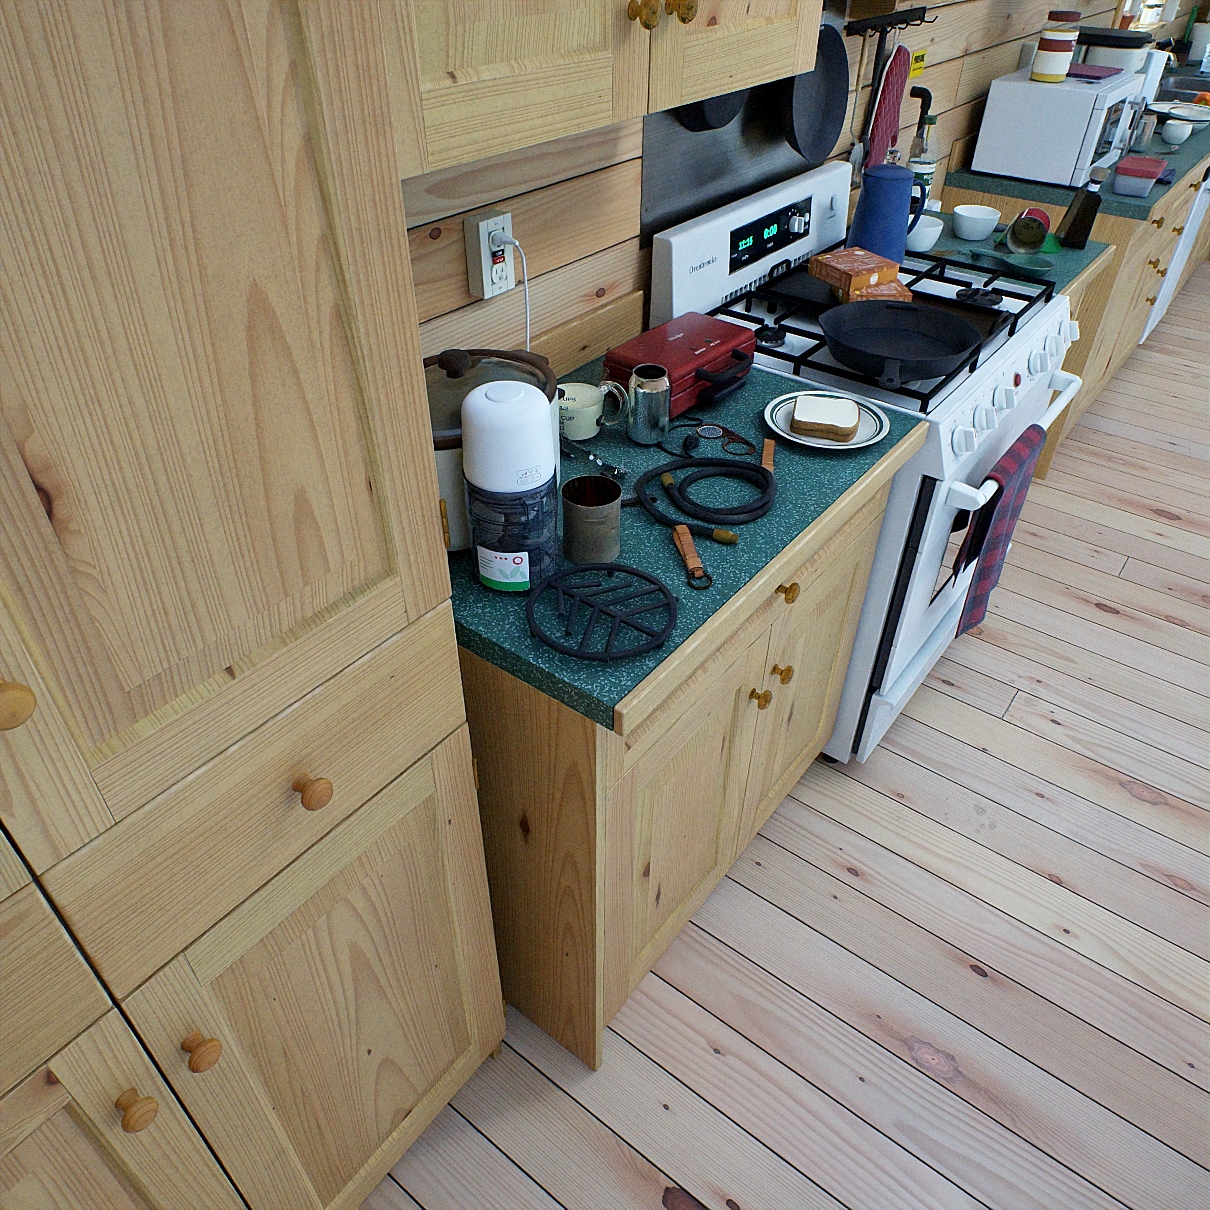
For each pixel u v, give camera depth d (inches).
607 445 57.76
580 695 40.66
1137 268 119.76
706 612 44.74
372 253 27.69
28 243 20.26
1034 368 72.78
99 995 30.49
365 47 24.88
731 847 68.23
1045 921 71.91
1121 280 111.77
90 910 28.80
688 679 48.91
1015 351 70.27
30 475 22.23
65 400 22.20
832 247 85.44
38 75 19.20
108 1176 34.81
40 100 19.40
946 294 81.07
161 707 28.33
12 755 24.64
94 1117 32.54
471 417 40.16
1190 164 117.78
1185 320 171.64
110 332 22.43
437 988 50.13
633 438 57.30
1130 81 106.69
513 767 47.83
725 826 64.70
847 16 79.47
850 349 62.24
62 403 22.17
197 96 21.92
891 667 73.51
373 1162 52.22
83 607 24.71
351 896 40.10
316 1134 45.87
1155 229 117.82
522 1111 60.40
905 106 96.25
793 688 65.12
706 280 71.37
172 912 31.70
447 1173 57.47
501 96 35.77
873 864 75.89
